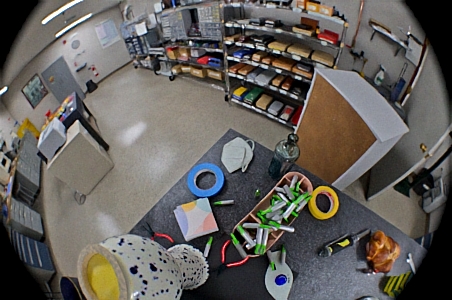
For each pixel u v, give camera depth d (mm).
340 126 674
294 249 337
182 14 1584
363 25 735
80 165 1285
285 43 1203
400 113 735
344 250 290
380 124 442
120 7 2896
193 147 1819
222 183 478
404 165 640
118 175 1652
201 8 1376
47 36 1105
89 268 99
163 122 2159
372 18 558
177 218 417
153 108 2420
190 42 1936
